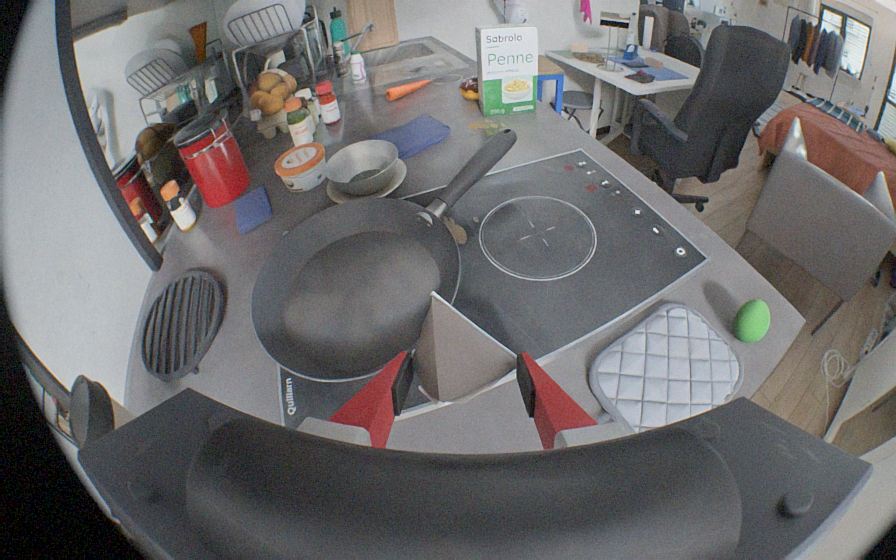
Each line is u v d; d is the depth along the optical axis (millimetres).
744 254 1452
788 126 1715
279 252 319
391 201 387
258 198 444
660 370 237
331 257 354
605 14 1395
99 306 144
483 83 631
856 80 3087
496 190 464
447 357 105
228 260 348
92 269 148
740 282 314
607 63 1666
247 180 493
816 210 870
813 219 889
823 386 737
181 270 319
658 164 1348
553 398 85
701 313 290
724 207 1778
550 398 85
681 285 323
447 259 332
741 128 1109
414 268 344
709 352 242
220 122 403
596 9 1895
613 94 2381
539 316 300
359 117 714
